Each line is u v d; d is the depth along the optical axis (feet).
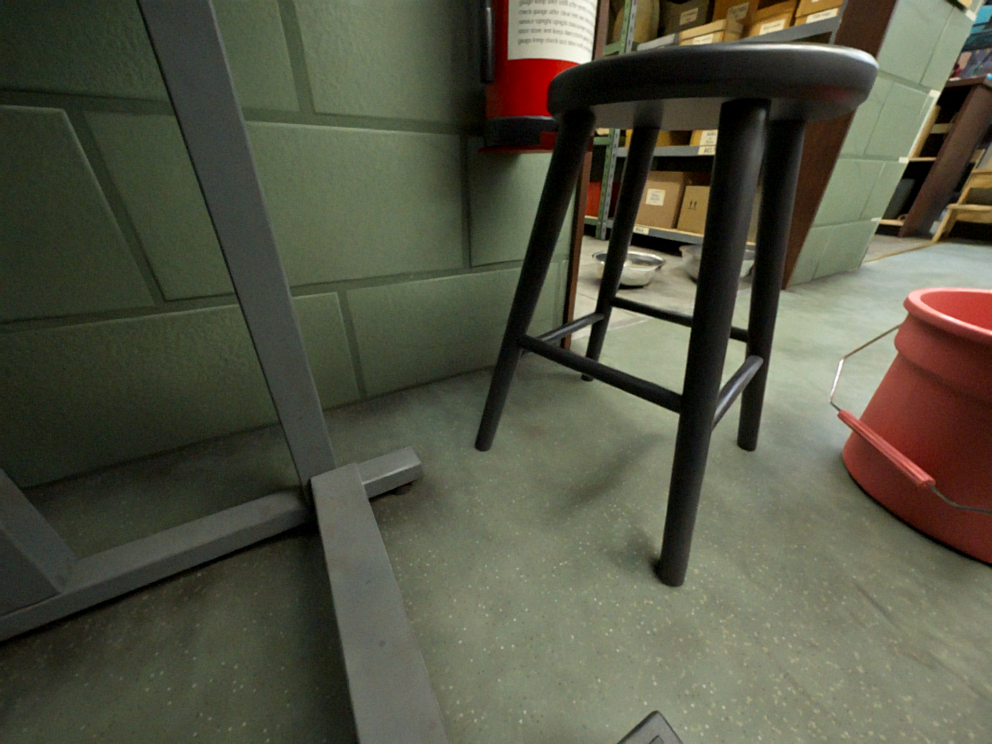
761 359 1.676
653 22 6.733
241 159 0.904
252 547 1.420
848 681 1.080
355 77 1.621
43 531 1.085
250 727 0.969
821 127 3.977
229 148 0.885
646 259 4.895
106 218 1.409
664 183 6.281
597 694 1.043
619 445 1.982
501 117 1.629
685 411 1.162
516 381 2.552
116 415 1.678
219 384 1.842
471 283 2.343
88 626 1.171
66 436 1.617
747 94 0.877
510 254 2.397
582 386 2.509
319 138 1.644
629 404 2.328
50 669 1.071
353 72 1.611
